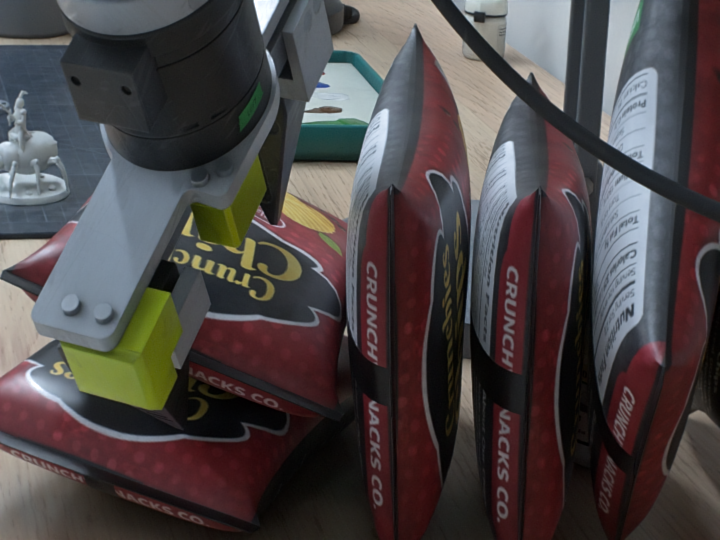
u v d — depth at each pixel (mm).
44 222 915
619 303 551
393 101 654
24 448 603
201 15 497
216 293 595
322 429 660
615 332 552
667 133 571
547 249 566
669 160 566
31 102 1139
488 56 413
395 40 1409
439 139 624
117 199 529
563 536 637
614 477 587
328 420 665
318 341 597
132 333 504
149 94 502
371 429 588
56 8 1332
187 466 595
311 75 589
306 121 1097
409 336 572
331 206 987
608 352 560
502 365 581
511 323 575
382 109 653
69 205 945
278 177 624
